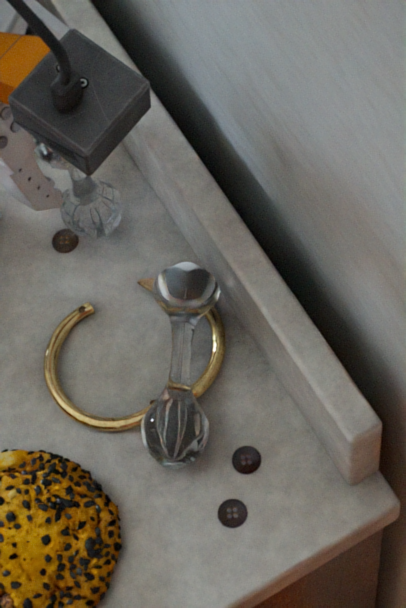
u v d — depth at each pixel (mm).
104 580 643
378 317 596
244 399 686
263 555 652
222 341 694
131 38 777
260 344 681
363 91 457
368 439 606
